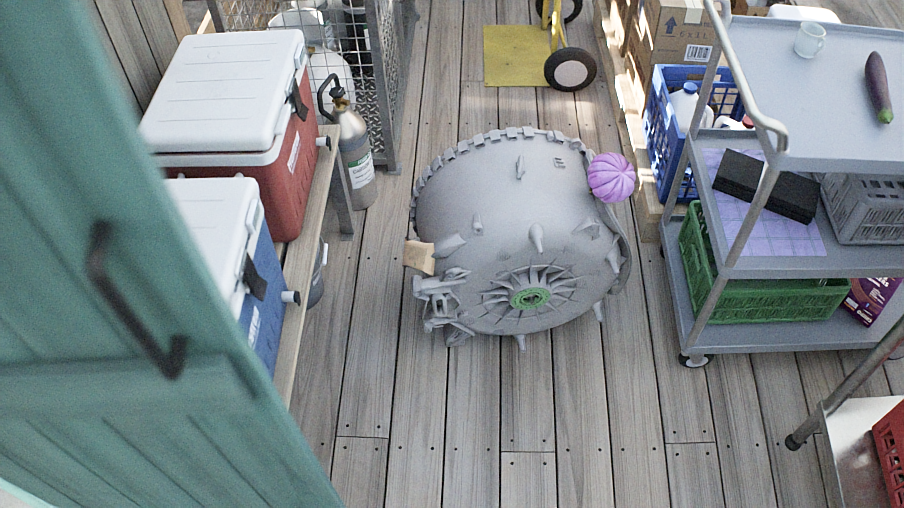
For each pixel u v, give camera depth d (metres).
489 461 1.716
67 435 0.831
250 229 1.225
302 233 1.652
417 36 2.818
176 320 0.622
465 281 1.603
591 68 2.456
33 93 0.397
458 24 2.861
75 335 0.632
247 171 1.425
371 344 1.939
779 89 1.286
